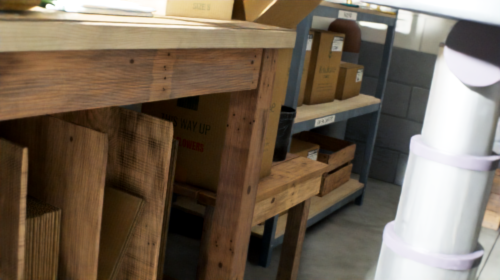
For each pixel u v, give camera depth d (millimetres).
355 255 2543
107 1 1040
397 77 3616
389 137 3688
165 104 1611
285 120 1941
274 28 1297
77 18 809
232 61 1233
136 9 995
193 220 2663
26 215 1002
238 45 1167
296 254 2094
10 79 763
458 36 772
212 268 1473
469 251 849
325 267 2383
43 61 805
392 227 916
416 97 3576
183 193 1592
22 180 909
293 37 1365
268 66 1361
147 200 1271
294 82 2146
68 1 899
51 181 1134
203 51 1134
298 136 3218
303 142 2696
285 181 1775
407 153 3648
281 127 1941
